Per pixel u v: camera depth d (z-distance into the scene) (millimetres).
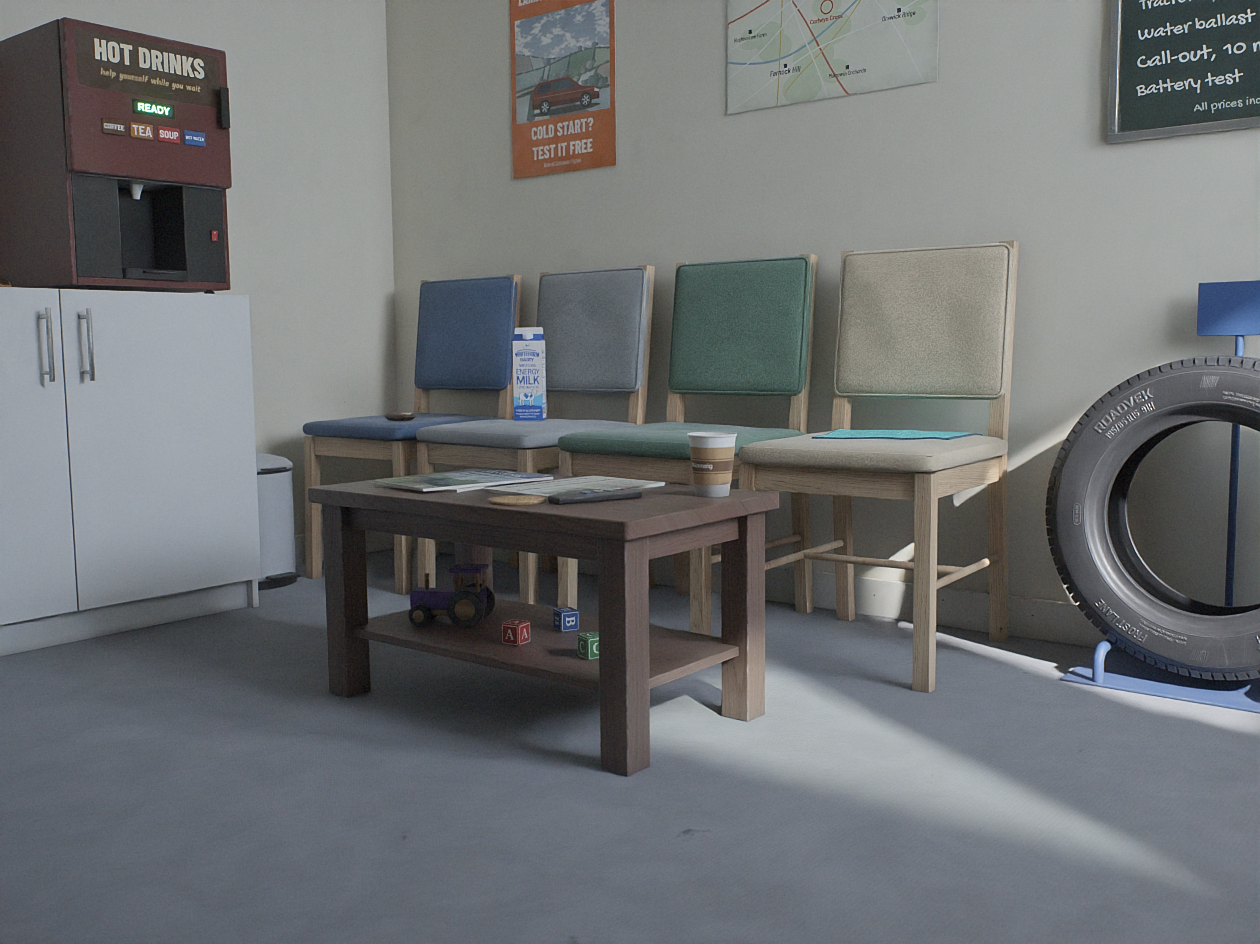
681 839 1654
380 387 4065
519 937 1383
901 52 2845
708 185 3232
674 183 3303
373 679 2479
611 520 1845
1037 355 2705
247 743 2081
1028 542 2756
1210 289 2428
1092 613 2413
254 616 3085
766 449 2501
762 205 3130
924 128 2829
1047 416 2703
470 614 2319
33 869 1580
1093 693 2323
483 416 3683
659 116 3316
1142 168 2529
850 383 2854
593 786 1858
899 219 2889
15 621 2681
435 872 1557
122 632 2923
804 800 1791
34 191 2856
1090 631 2670
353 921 1426
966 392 2690
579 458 2876
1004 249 2650
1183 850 1600
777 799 1796
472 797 1818
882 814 1734
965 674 2467
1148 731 2092
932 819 1714
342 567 2319
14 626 2724
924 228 2851
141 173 2862
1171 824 1686
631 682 1888
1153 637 2332
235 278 3606
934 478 2316
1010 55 2685
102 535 2829
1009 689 2356
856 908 1445
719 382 3108
